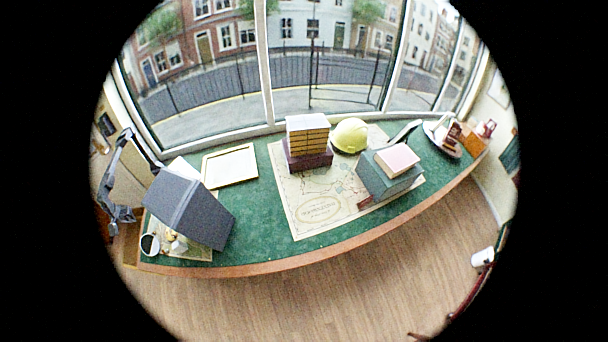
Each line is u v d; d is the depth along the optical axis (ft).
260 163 2.638
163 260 1.282
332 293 2.655
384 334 1.644
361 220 1.959
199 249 1.553
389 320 1.918
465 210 3.710
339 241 1.771
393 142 2.814
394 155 1.994
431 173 2.524
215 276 1.353
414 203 2.089
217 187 2.218
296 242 1.765
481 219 3.220
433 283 2.310
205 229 1.270
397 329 1.652
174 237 1.550
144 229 1.506
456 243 2.943
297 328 2.022
